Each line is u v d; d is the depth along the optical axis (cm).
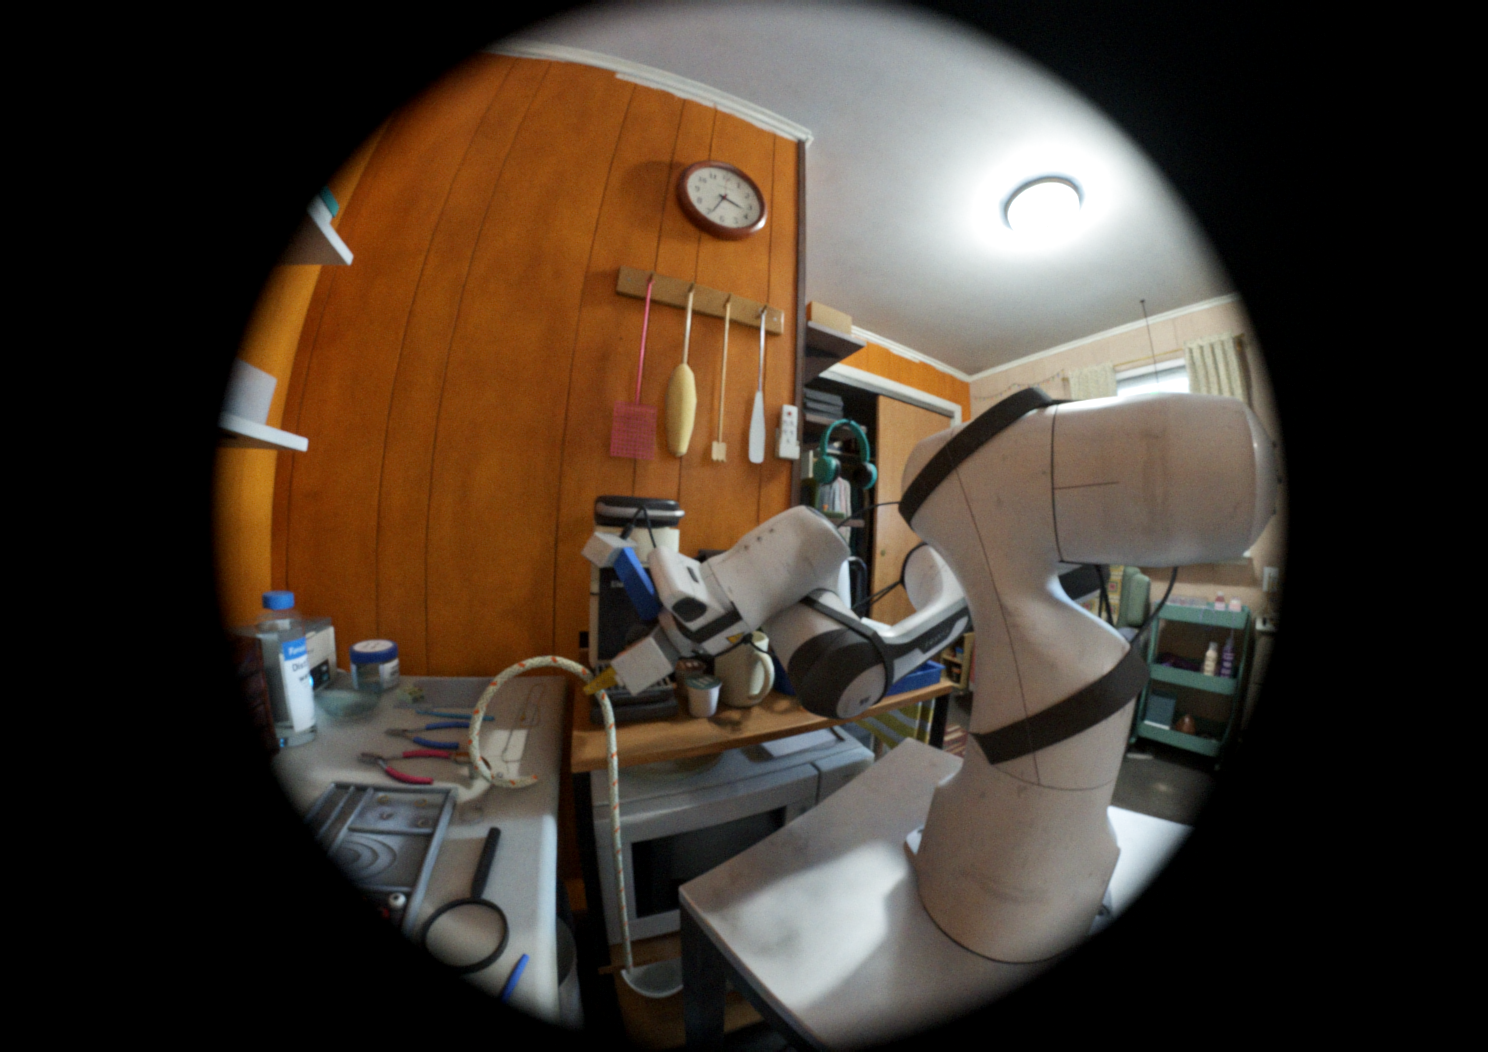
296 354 46.7
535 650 67.5
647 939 39.0
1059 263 132.1
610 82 70.3
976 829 20.0
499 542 65.1
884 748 163.8
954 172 101.1
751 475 87.4
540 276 67.3
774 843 28.8
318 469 50.2
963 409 265.3
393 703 45.4
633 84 73.0
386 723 39.9
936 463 25.0
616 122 71.9
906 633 34.6
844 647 31.0
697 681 47.8
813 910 21.6
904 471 28.8
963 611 38.1
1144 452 14.8
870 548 271.5
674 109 78.2
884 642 32.2
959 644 257.4
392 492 56.7
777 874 25.2
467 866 22.7
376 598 55.2
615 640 52.1
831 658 30.8
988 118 77.2
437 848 23.2
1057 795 16.7
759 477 88.5
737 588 33.4
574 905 67.1
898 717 70.7
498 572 65.0
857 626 33.0
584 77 67.3
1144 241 101.8
